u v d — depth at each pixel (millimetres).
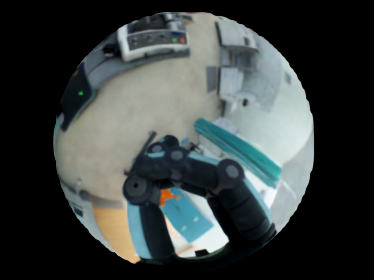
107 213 777
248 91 1443
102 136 677
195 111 1637
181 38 163
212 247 672
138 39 90
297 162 577
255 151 896
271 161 709
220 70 1276
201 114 1846
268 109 1238
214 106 2042
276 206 612
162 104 1060
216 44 770
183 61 803
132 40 81
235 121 2418
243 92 1481
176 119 1415
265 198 960
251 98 1226
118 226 728
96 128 577
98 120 560
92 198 675
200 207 1427
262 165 723
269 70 594
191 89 1223
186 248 779
